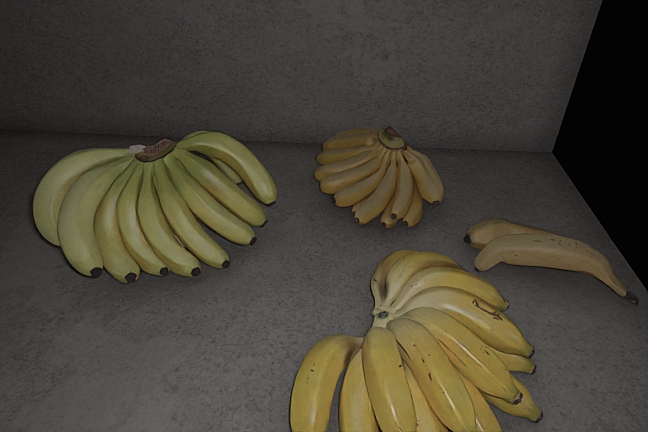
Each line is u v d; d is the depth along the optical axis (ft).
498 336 1.246
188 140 1.778
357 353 1.267
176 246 1.639
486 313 1.267
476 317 1.268
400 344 1.205
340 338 1.270
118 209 1.627
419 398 1.133
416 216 1.913
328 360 1.198
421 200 1.978
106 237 1.614
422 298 1.330
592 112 2.082
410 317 1.278
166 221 1.676
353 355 1.271
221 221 1.723
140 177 1.679
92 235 1.564
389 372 1.096
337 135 2.404
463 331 1.186
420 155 2.028
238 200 1.790
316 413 1.110
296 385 1.169
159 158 1.693
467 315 1.275
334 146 2.311
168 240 1.632
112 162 1.675
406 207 1.898
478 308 1.276
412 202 1.962
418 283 1.380
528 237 1.626
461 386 1.082
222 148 1.819
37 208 1.550
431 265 1.460
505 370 1.139
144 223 1.625
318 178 2.108
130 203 1.633
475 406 1.131
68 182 1.593
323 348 1.229
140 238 1.635
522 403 1.178
